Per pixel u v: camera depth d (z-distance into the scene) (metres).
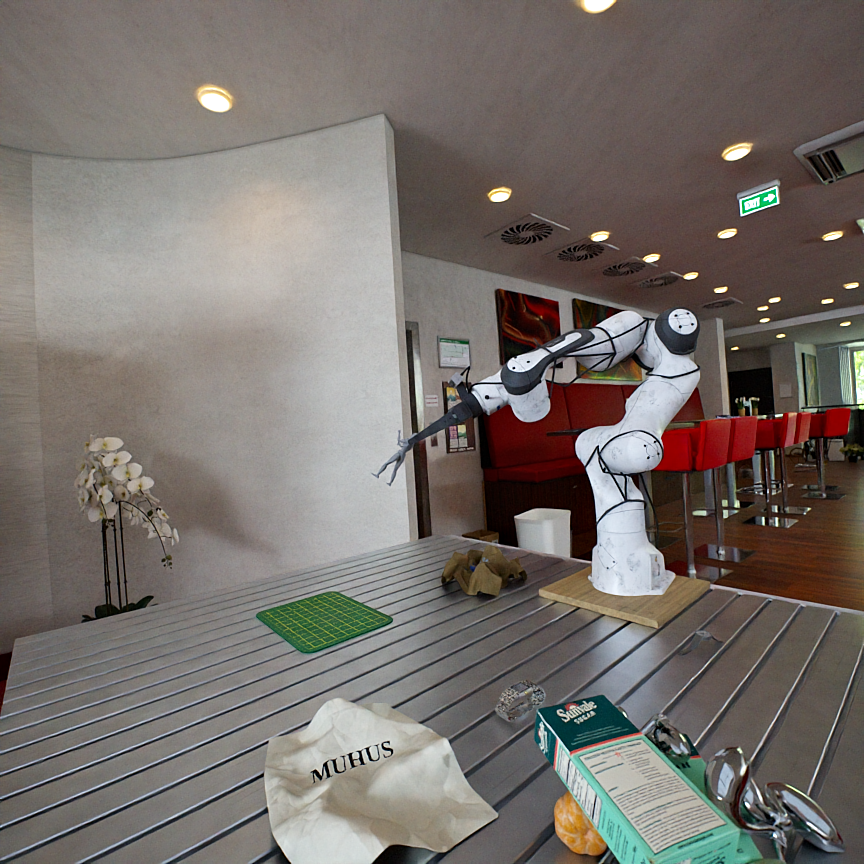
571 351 1.059
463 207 3.376
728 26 1.863
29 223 2.363
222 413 2.515
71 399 2.424
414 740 0.608
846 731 0.564
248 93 2.102
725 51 2.000
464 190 3.132
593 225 3.817
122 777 0.570
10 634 2.242
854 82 2.211
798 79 2.186
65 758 0.606
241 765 0.584
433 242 3.981
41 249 2.385
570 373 5.664
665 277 5.324
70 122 2.180
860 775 0.491
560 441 5.154
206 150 2.499
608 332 1.133
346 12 1.719
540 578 1.248
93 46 1.766
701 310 7.180
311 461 2.421
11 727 0.680
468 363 4.559
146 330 2.526
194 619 1.096
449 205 3.333
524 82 2.150
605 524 1.073
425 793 0.512
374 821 0.446
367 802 0.505
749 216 3.776
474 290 4.670
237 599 1.223
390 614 1.065
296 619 1.059
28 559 2.306
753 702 0.642
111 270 2.497
